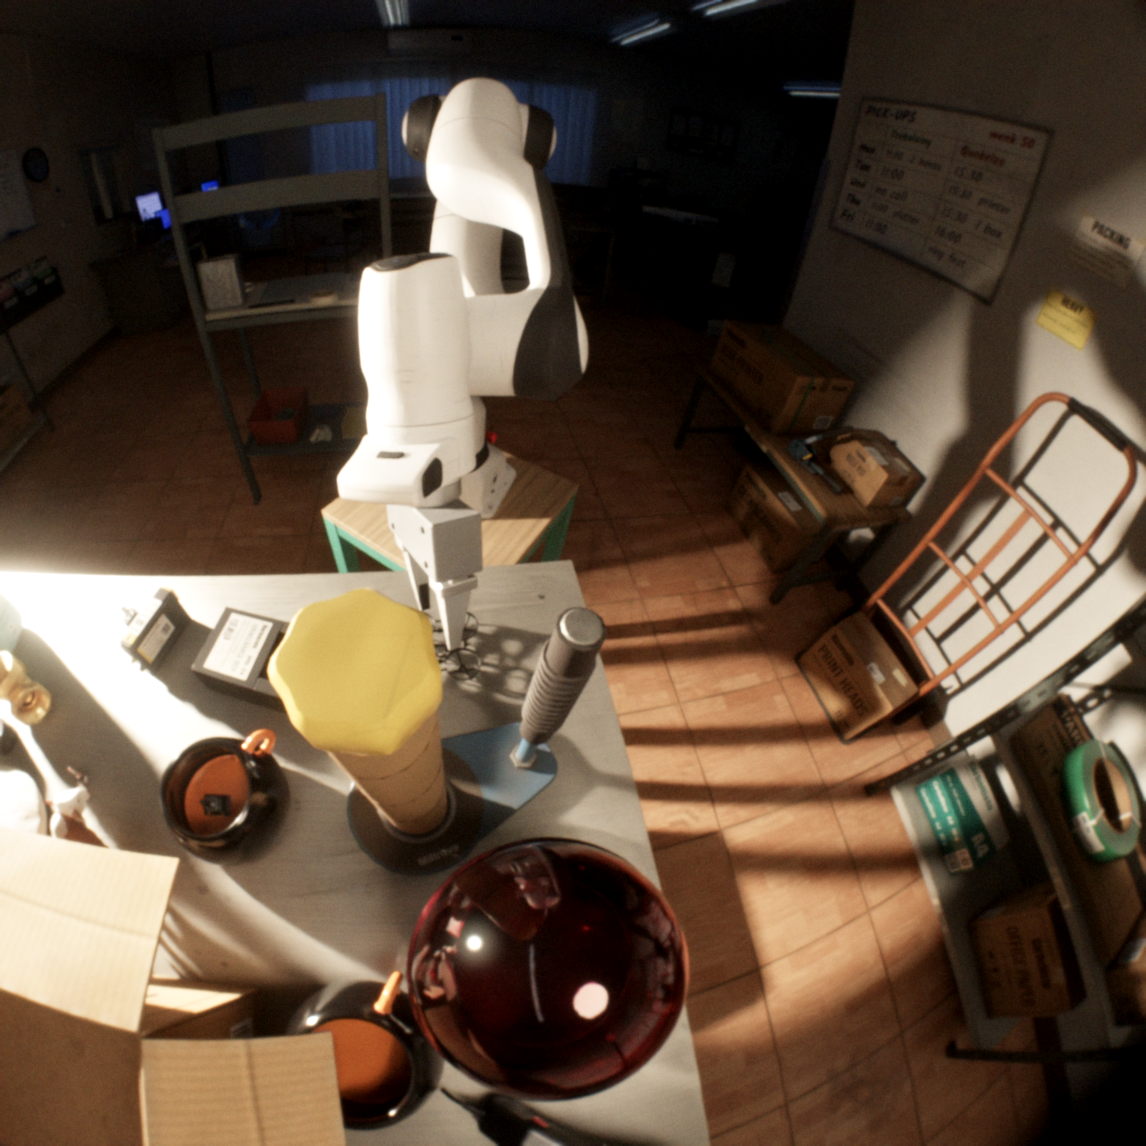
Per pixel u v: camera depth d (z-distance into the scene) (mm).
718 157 4679
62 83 1976
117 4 1581
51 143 2109
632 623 1447
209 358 1395
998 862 564
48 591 482
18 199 1960
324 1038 145
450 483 371
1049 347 625
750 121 4293
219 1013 162
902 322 1148
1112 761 335
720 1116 381
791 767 1040
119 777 331
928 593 1114
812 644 1346
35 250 2264
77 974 115
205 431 2236
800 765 1040
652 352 3057
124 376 2791
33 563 1516
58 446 2159
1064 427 614
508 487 943
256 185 1049
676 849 917
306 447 1731
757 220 5088
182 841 261
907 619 1198
